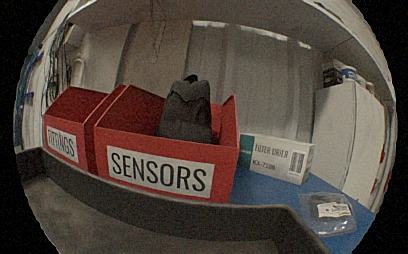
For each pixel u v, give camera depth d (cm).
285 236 11.1
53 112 25.2
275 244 12.2
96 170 23.7
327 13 29.3
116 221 13.5
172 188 20.5
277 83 63.9
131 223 13.7
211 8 50.3
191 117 39.3
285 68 63.3
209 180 20.1
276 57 63.1
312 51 61.8
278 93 64.1
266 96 64.4
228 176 19.9
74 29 49.8
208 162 19.7
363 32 67.1
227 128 32.3
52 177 13.8
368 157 31.7
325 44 50.4
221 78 63.5
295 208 21.3
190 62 65.2
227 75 62.0
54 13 64.6
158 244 11.9
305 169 32.1
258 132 65.3
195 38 64.5
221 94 63.1
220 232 13.6
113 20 54.7
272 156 38.8
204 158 19.6
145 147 19.7
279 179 36.6
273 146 38.8
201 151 19.5
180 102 37.7
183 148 19.5
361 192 32.4
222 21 59.6
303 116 63.9
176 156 19.7
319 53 61.5
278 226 13.3
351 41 33.4
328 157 46.4
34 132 74.5
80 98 36.7
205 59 64.5
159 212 13.5
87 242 7.7
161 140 19.5
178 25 60.2
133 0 41.8
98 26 56.6
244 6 45.4
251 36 63.3
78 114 36.8
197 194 20.5
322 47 54.4
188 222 13.6
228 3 45.3
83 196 13.7
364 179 32.1
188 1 46.2
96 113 23.0
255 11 47.0
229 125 29.7
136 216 13.6
